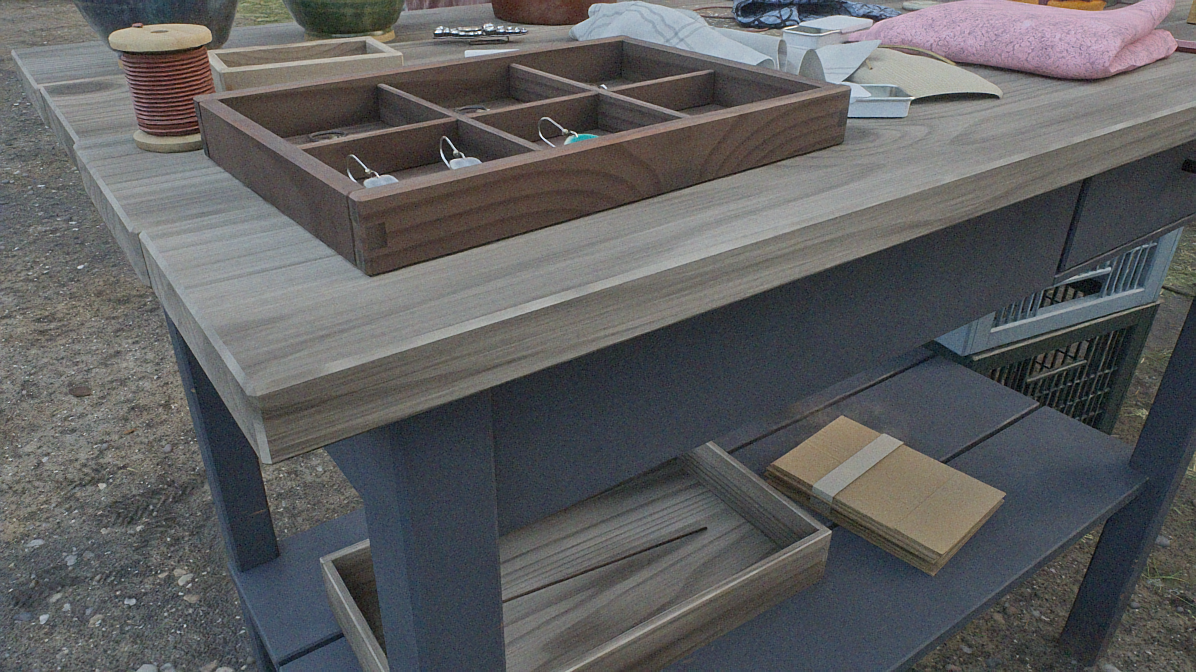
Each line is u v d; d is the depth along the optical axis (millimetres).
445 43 634
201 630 1126
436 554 329
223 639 1114
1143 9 563
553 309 273
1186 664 1087
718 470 895
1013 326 1172
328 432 243
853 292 443
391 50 502
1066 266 576
